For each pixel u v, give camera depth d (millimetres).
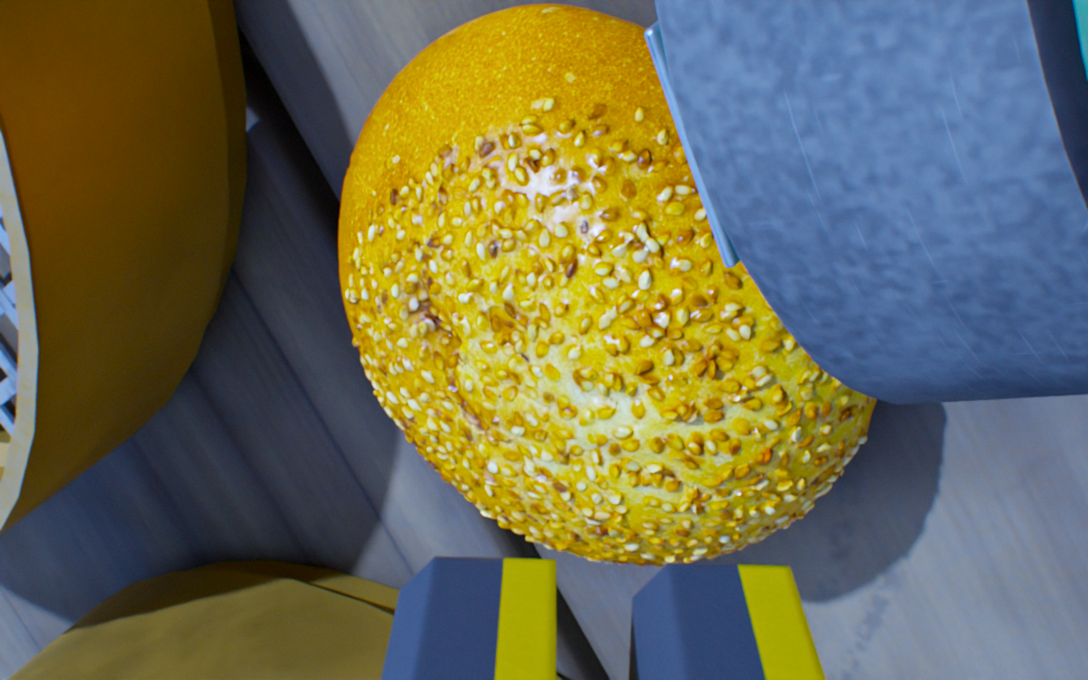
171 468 328
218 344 302
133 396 279
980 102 127
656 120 204
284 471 309
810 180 138
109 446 293
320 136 264
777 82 136
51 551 367
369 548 306
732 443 207
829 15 131
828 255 142
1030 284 136
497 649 91
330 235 279
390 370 226
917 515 236
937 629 244
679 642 93
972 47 126
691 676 89
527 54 211
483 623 94
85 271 245
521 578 100
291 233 279
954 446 227
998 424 222
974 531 232
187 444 321
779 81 136
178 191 256
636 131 203
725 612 96
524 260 206
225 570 316
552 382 209
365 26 249
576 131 204
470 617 95
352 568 312
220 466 319
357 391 288
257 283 289
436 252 214
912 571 241
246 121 274
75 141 235
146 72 243
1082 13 127
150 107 245
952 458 228
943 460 229
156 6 242
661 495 214
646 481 212
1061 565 227
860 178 136
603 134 203
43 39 227
